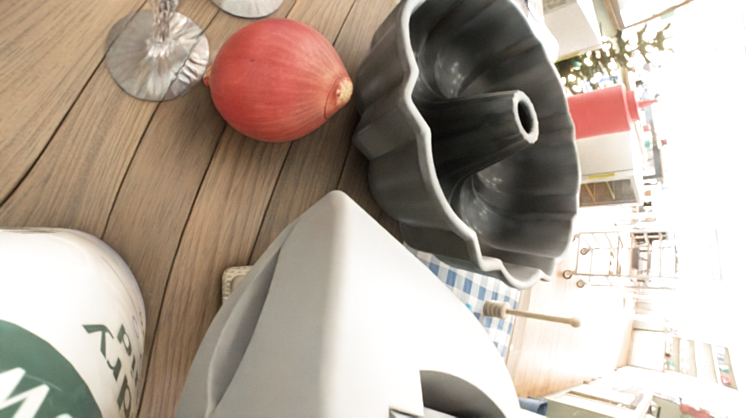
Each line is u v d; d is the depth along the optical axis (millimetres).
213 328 78
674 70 5490
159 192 152
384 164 189
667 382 4363
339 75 145
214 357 66
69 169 119
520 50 289
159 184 152
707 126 6541
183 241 160
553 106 305
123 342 68
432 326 67
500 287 362
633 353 6540
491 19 266
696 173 7006
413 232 215
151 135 149
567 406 2057
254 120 141
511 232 306
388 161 184
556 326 2757
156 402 137
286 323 52
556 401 2145
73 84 121
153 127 150
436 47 289
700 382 5613
